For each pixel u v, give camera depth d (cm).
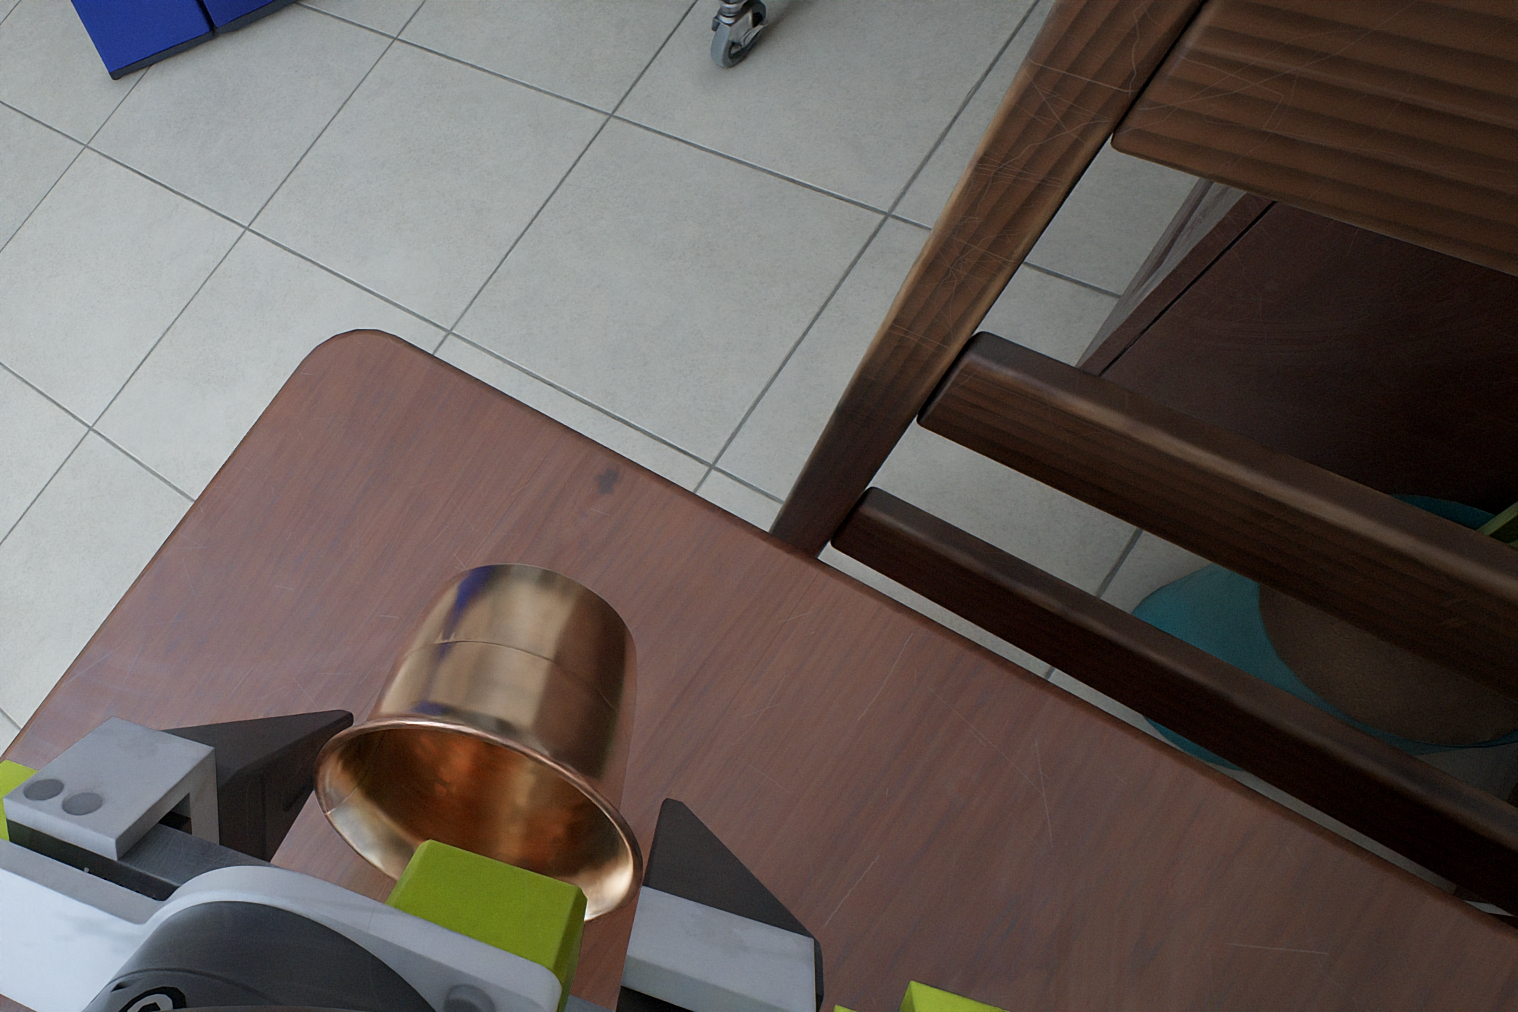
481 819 21.3
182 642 32.8
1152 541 90.8
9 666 124.6
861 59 116.7
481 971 9.7
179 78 151.4
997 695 25.1
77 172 151.3
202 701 31.9
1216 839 22.8
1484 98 17.6
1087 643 37.2
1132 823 23.4
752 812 25.9
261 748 17.8
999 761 24.6
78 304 141.9
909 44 115.4
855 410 35.0
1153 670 35.9
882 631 26.5
